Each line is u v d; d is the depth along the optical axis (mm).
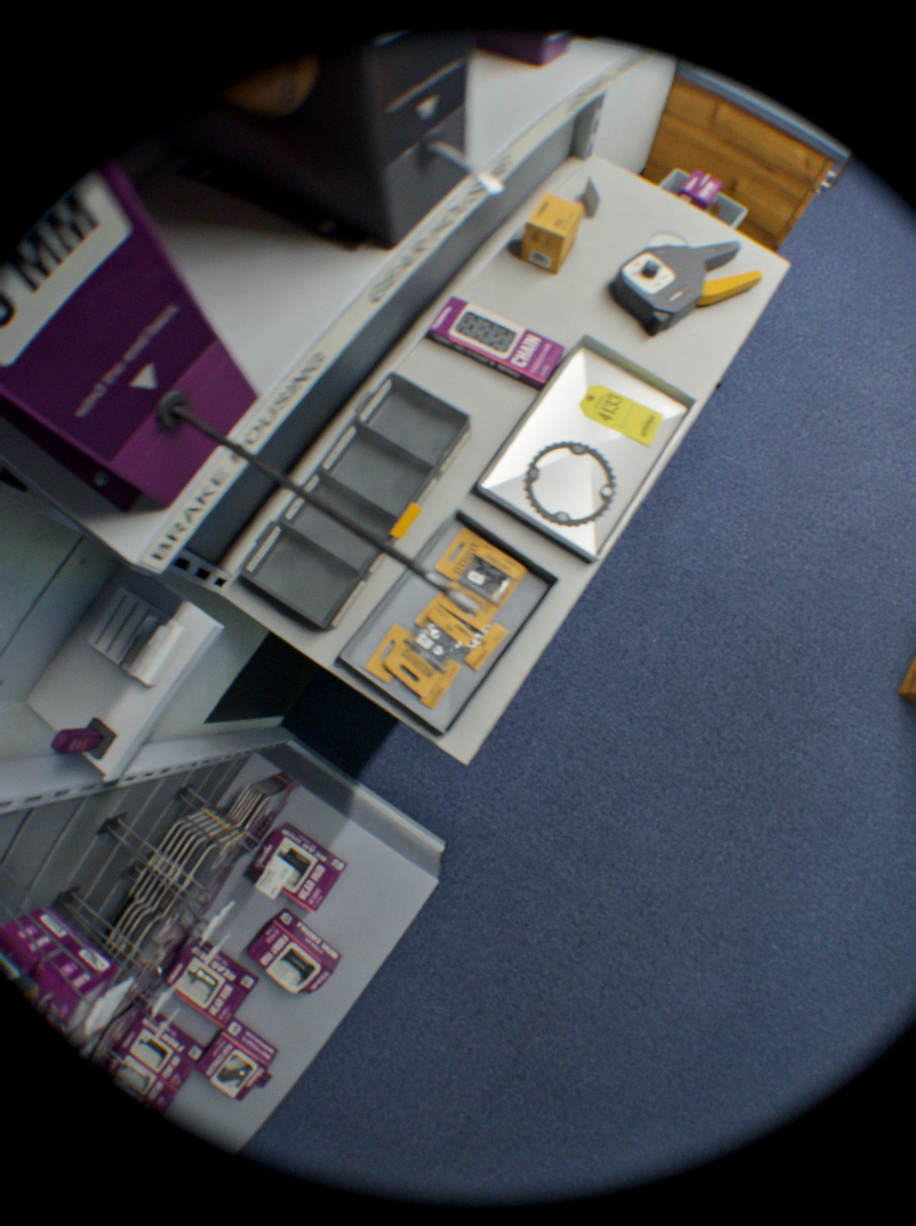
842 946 1470
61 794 606
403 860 1183
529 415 721
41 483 260
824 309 1840
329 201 278
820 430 1749
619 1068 1398
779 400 1762
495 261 783
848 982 1451
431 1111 1361
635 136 1107
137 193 295
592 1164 1337
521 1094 1378
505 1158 1338
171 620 543
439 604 689
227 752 1060
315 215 291
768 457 1723
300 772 1295
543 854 1497
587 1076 1392
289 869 893
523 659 684
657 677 1591
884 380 1799
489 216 748
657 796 1533
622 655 1598
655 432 738
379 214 268
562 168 823
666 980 1446
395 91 203
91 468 261
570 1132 1358
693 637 1614
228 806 1188
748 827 1525
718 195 1182
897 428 1767
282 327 279
